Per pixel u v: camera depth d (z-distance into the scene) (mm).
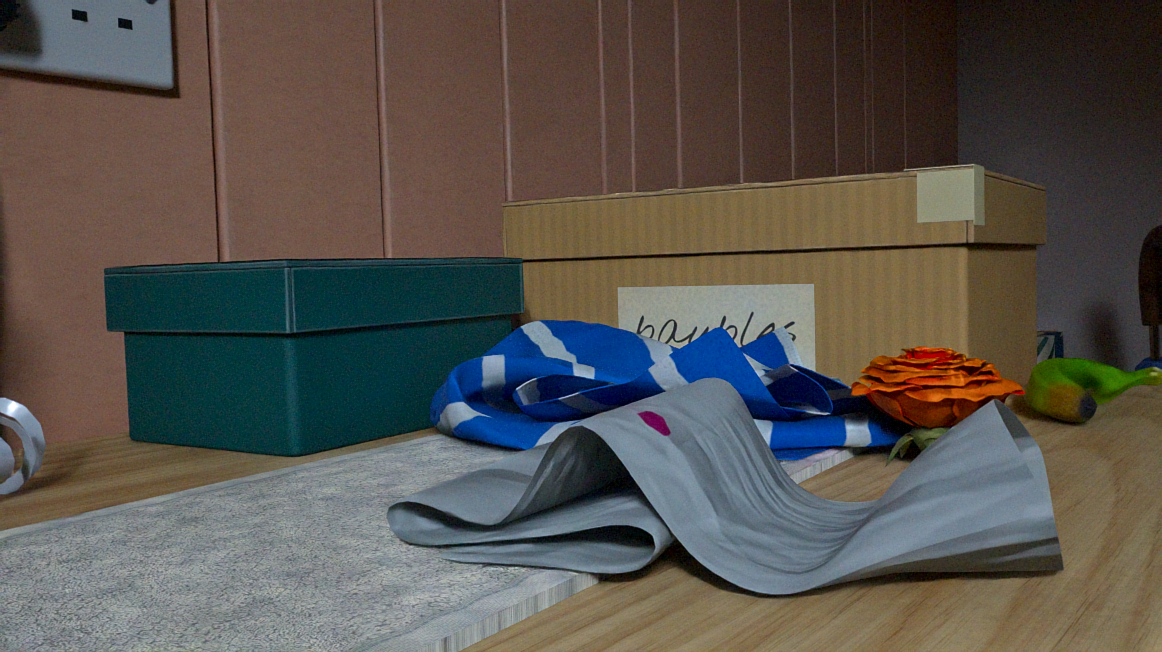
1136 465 363
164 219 543
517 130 773
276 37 599
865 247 500
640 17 905
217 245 571
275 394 431
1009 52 1589
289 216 608
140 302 469
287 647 197
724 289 542
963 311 478
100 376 516
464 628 205
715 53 1011
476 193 738
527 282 613
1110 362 1533
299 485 351
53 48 486
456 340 514
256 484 355
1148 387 574
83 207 508
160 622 214
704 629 212
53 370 497
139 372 479
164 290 459
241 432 444
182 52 550
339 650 194
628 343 449
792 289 522
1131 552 258
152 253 538
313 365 435
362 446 453
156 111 539
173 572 250
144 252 534
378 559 256
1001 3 1591
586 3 841
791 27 1150
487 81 746
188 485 378
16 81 482
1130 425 449
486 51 745
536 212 601
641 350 442
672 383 380
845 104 1271
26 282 487
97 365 515
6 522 327
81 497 362
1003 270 542
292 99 608
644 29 911
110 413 521
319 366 438
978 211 474
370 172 657
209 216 565
